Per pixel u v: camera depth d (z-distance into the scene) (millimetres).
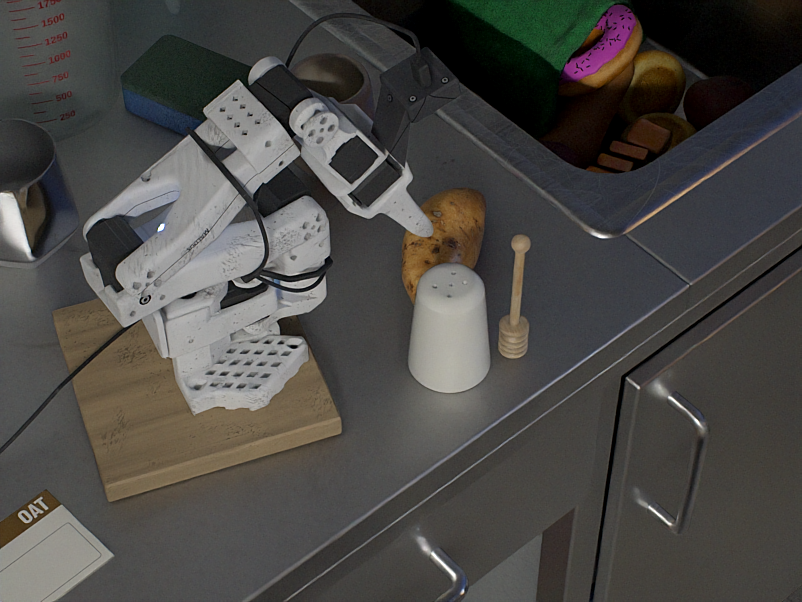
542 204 1247
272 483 1085
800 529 1768
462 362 1112
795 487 1671
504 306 1182
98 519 1067
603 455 1335
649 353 1214
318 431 1098
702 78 1682
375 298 1187
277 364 1108
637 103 1610
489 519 1218
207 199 983
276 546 1053
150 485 1076
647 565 1512
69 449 1103
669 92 1615
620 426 1316
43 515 1066
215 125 1007
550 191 1250
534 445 1195
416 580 1195
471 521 1199
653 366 1280
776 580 1820
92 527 1063
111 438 1086
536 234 1227
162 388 1112
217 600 1028
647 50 1711
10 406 1126
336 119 991
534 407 1140
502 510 1224
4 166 1207
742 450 1502
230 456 1084
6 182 1218
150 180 1003
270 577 1039
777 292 1339
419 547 1166
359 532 1075
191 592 1032
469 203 1185
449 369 1115
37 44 1211
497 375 1142
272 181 1055
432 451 1100
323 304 1184
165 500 1076
